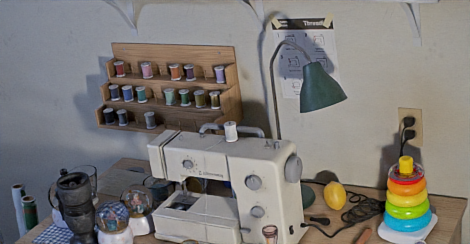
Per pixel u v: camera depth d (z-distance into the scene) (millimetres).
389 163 2201
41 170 2940
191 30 2331
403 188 1898
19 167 2999
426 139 2112
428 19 1963
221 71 2287
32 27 2643
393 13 2003
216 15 2267
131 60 2478
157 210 2097
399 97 2099
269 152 1899
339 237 2024
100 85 2602
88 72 2604
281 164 1872
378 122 2163
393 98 2109
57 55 2640
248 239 1990
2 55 2777
